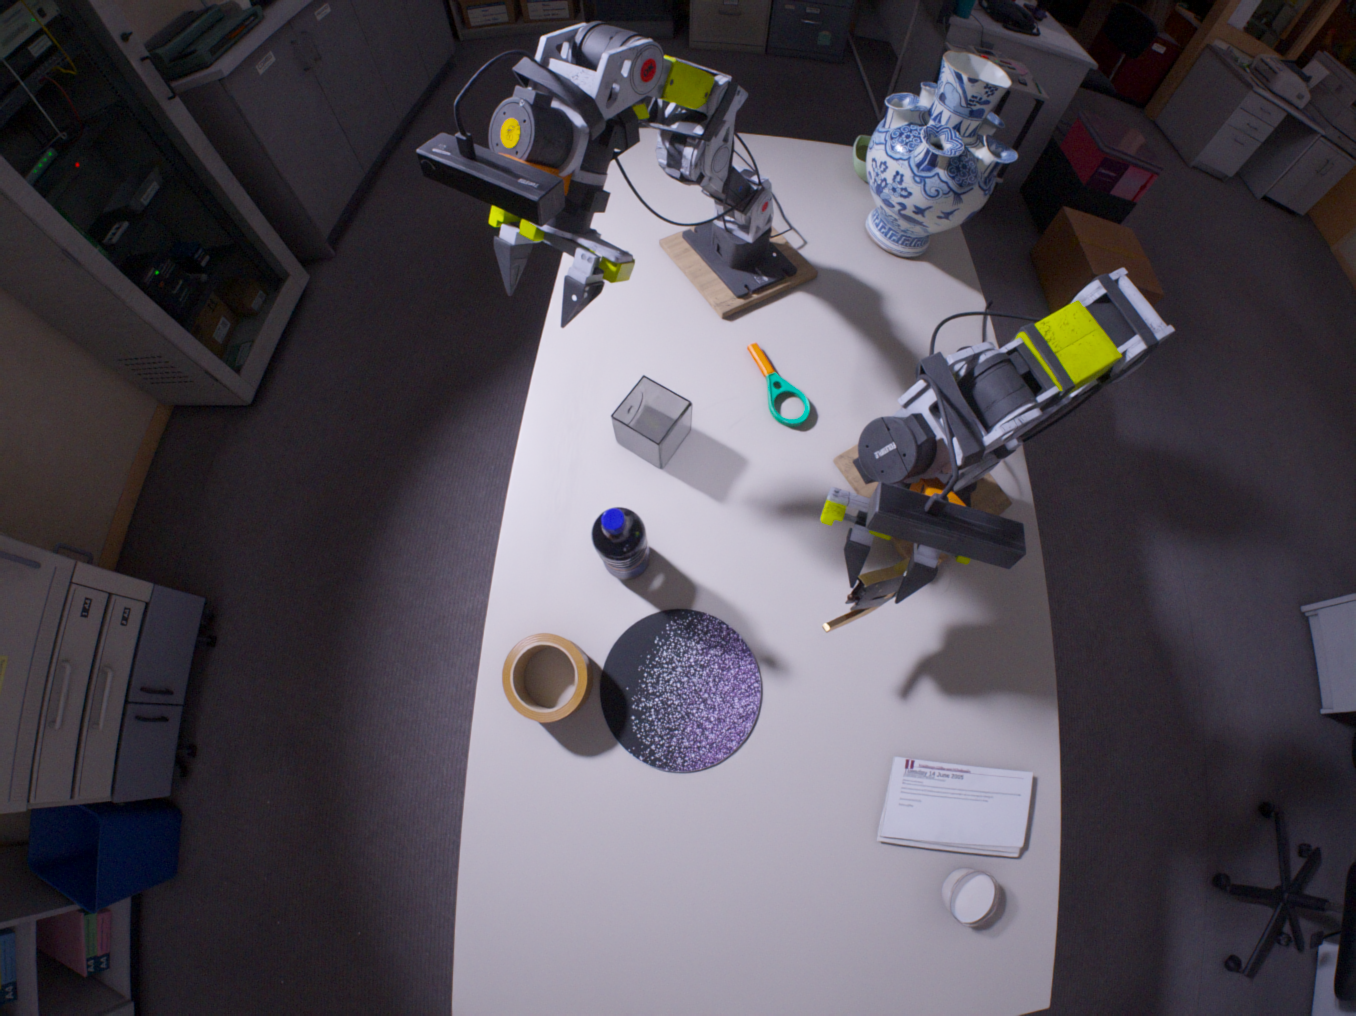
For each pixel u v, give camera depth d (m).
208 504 1.435
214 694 1.210
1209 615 1.352
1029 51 1.516
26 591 0.664
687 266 0.824
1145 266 1.576
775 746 0.576
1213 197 2.385
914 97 0.640
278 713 1.209
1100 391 1.675
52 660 0.716
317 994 0.919
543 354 0.770
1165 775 1.165
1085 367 0.367
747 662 0.609
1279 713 1.206
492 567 1.393
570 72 0.337
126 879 0.807
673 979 0.470
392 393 1.597
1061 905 1.046
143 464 1.452
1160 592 1.385
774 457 0.713
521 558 0.654
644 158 0.962
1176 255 2.060
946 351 0.793
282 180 1.454
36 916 0.583
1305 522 1.492
